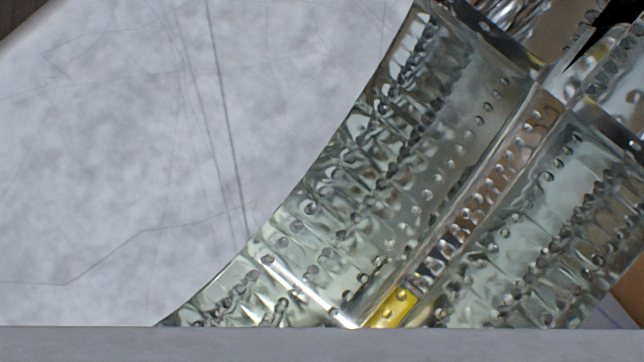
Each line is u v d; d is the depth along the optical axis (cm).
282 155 30.0
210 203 29.7
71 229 29.4
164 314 29.1
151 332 8.3
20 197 29.5
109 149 29.8
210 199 29.7
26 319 28.9
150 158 29.8
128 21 30.6
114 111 30.1
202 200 29.7
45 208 29.5
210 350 8.1
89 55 30.3
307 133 30.2
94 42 30.4
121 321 29.0
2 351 8.1
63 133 29.9
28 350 8.1
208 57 30.5
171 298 29.2
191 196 29.7
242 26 30.7
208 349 8.2
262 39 30.6
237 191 29.8
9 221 29.3
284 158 30.0
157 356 8.1
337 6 30.9
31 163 29.7
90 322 28.9
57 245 29.3
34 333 8.3
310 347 8.2
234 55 30.5
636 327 29.4
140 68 30.3
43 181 29.6
